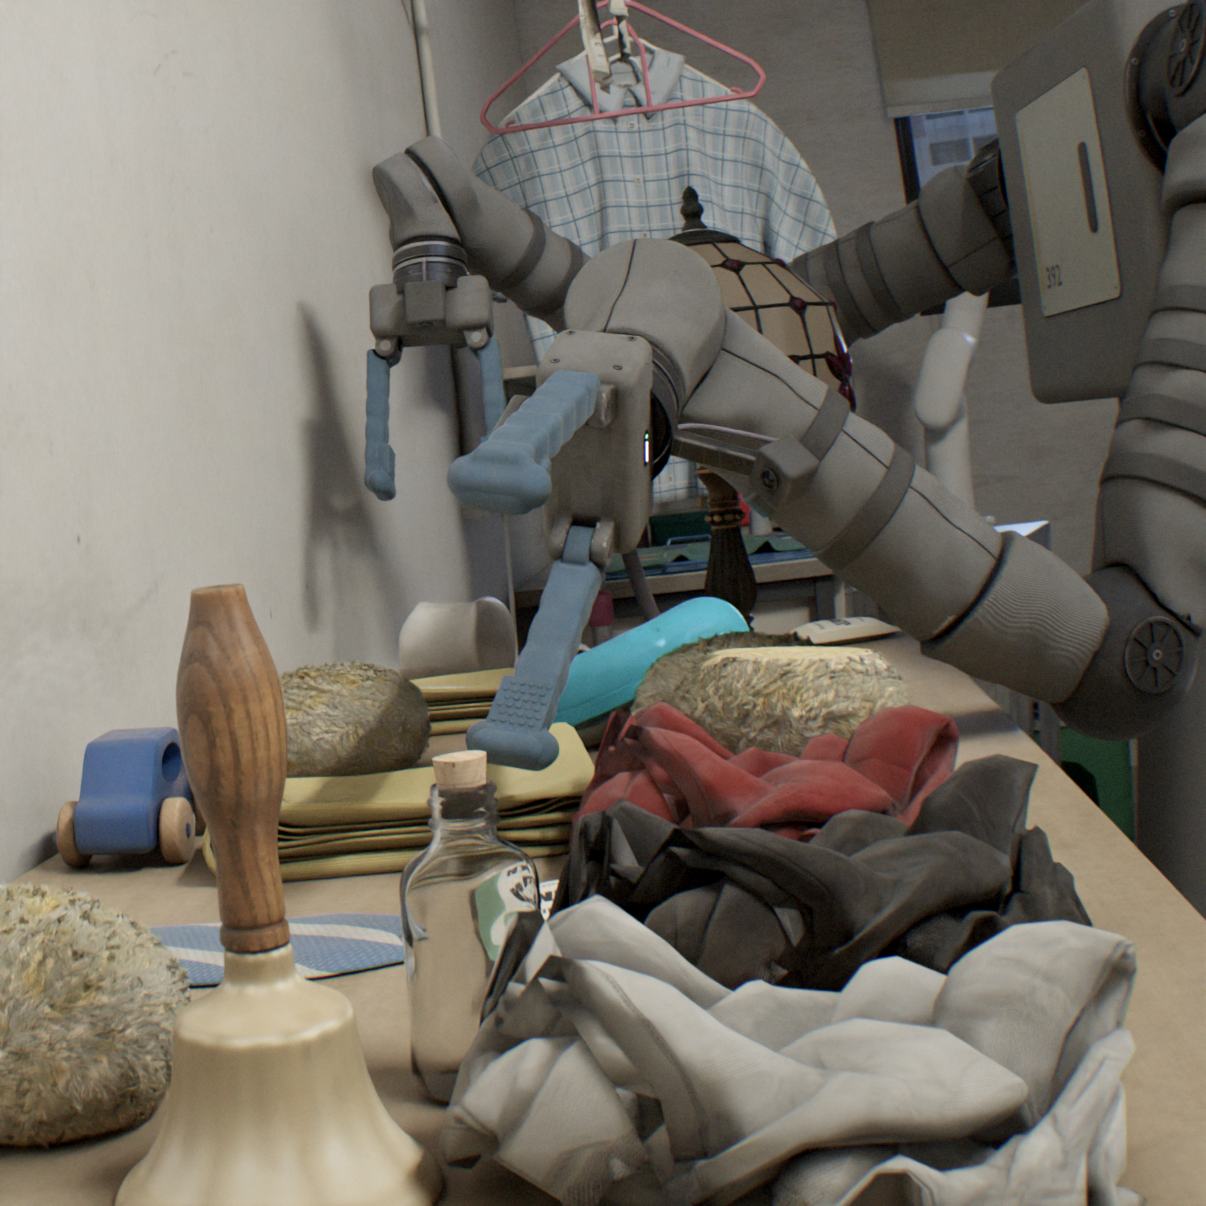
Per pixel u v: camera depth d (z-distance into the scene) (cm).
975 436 379.7
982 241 137.3
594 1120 34.7
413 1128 43.4
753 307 103.7
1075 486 371.0
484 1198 37.9
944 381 309.7
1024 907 47.2
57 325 99.9
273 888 39.8
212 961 61.7
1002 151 127.7
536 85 416.8
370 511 178.4
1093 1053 31.0
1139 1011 40.4
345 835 75.0
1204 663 103.6
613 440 77.4
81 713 96.3
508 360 311.7
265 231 149.3
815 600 261.7
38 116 100.8
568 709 99.2
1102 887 53.0
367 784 82.8
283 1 167.2
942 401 309.9
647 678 91.3
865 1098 31.2
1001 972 32.6
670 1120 33.6
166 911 72.0
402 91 230.8
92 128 109.6
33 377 95.6
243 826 39.6
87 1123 44.2
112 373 108.0
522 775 78.6
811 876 47.1
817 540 85.2
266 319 146.1
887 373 387.2
